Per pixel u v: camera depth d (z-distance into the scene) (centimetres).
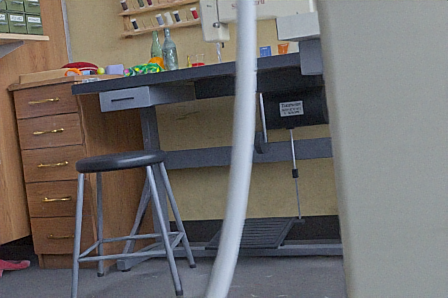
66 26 330.3
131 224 303.6
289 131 291.0
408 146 44.4
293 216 272.2
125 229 298.9
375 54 44.6
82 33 329.5
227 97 301.3
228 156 287.1
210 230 311.7
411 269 45.2
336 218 286.2
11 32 262.8
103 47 325.4
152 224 319.6
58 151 281.2
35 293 253.0
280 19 122.1
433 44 43.0
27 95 284.8
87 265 285.4
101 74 294.0
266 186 298.2
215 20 259.5
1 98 286.7
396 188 45.0
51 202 285.6
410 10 43.4
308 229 291.9
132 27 317.6
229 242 27.2
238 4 26.9
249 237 261.1
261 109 248.6
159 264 277.9
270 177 297.0
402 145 44.5
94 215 279.6
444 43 42.8
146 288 242.2
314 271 238.8
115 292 241.5
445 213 43.9
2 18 258.7
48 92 280.1
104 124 290.6
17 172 292.2
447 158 43.4
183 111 311.2
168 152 299.0
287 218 270.0
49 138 282.4
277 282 230.2
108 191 289.5
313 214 290.6
